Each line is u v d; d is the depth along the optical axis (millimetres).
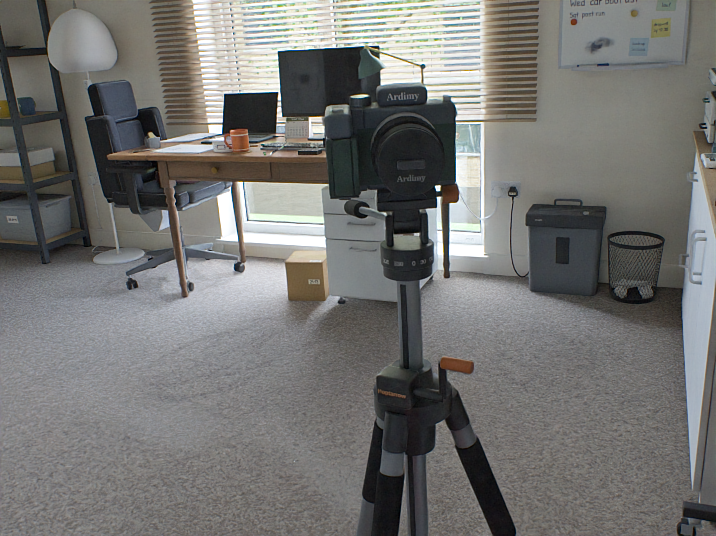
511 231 3552
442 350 2827
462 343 2878
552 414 2317
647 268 3339
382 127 643
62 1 4149
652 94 3107
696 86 3032
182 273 3556
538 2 3132
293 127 3586
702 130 3077
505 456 2108
